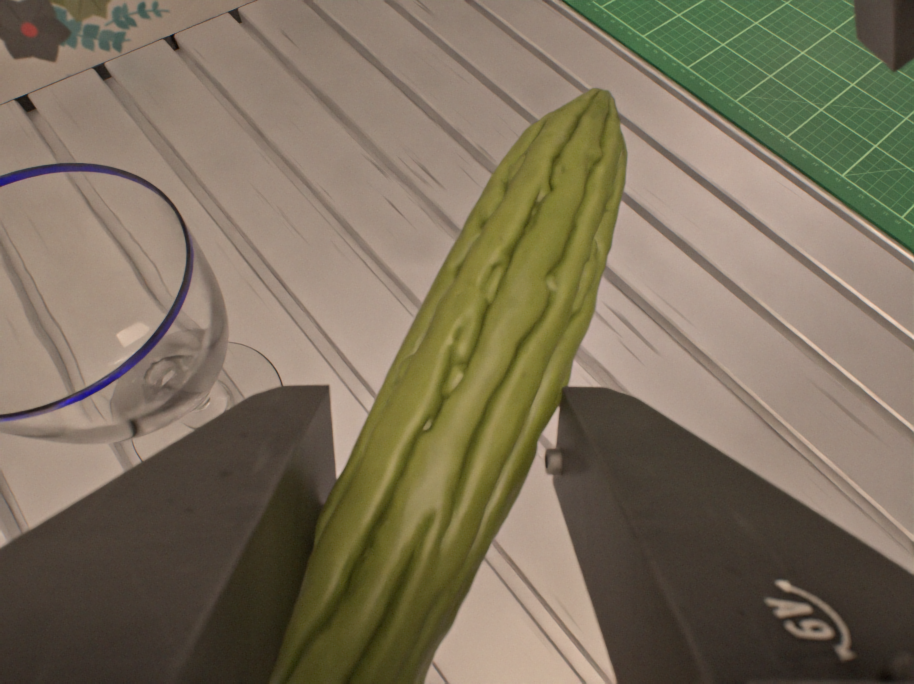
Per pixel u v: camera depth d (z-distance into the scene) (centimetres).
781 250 35.3
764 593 5.8
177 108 38.0
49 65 37.5
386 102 39.4
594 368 31.6
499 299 10.1
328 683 8.3
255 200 34.8
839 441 29.6
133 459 28.2
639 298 33.6
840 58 44.4
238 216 34.1
